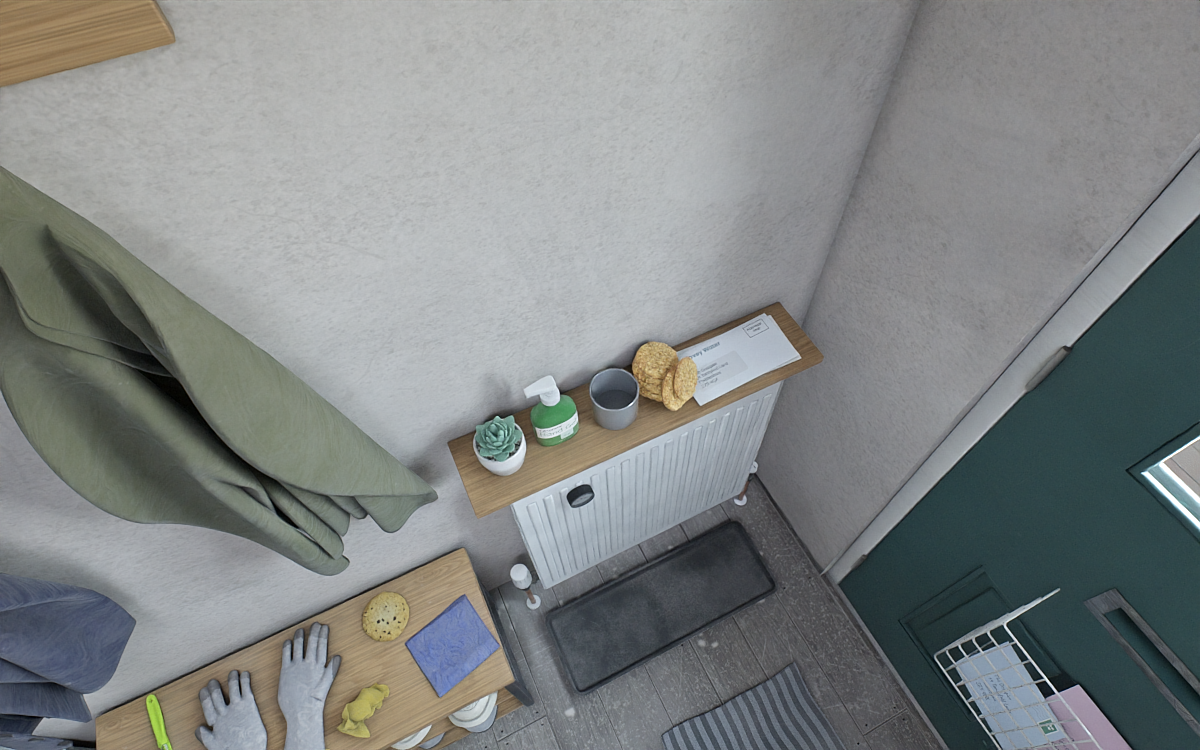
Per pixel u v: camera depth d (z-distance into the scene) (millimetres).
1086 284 817
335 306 794
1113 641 1006
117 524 917
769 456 1866
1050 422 953
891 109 958
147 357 645
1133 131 675
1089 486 934
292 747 1254
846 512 1572
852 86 910
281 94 580
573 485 1271
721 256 1084
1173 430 790
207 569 1106
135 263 543
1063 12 692
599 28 670
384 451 935
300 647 1349
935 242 981
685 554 1909
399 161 683
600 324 1076
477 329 946
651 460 1347
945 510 1264
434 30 598
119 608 1028
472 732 1627
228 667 1351
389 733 1280
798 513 1835
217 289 702
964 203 905
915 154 950
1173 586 873
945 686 1530
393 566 1425
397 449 1088
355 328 836
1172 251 714
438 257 808
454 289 863
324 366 863
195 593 1146
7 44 456
